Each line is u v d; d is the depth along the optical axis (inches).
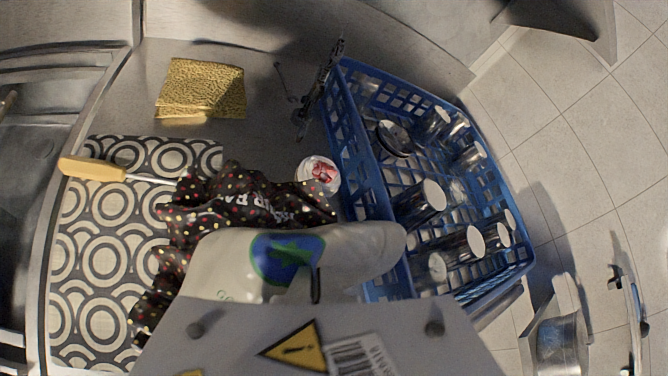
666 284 5.98
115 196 8.35
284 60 19.66
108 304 6.35
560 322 10.81
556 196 18.21
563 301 16.03
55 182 6.97
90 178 7.64
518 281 19.46
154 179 9.30
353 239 5.76
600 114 12.99
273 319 2.62
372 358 2.11
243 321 2.54
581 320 9.92
